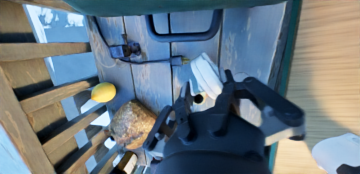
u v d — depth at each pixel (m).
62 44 0.360
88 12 0.169
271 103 0.093
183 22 0.322
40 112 0.348
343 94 0.428
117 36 0.370
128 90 0.429
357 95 0.421
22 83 0.311
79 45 0.409
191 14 0.312
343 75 0.409
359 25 0.360
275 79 1.095
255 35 0.301
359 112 0.437
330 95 0.436
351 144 0.443
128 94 0.435
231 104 0.119
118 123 0.387
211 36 0.193
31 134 0.279
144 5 0.149
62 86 0.370
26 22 0.313
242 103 0.366
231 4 0.147
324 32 0.381
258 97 0.104
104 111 0.525
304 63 0.419
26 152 0.272
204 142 0.099
